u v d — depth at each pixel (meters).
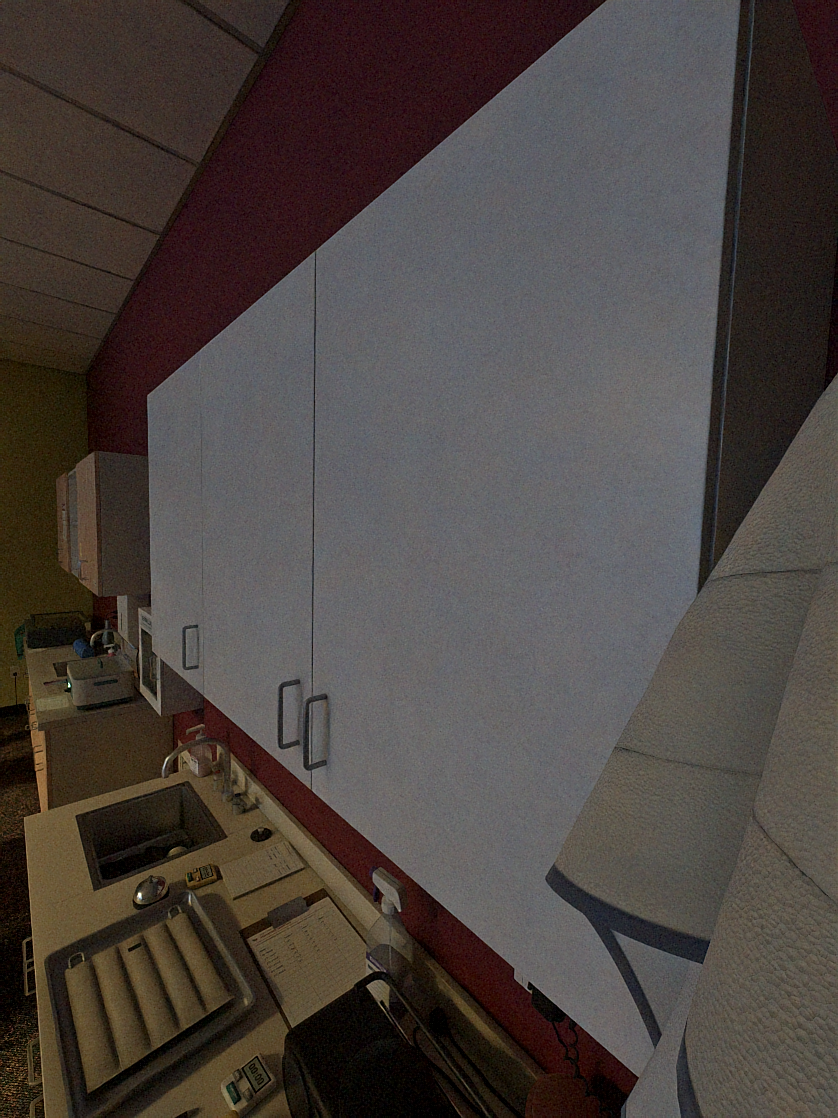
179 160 1.864
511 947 0.424
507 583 0.414
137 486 2.362
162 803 1.734
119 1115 0.784
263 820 1.581
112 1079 0.832
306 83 1.286
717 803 0.182
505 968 0.859
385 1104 0.686
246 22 1.346
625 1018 0.346
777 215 0.346
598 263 0.343
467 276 0.437
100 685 2.347
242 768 1.769
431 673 0.492
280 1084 0.833
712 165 0.287
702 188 0.291
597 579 0.351
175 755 1.561
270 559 0.781
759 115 0.305
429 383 0.481
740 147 0.292
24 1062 1.608
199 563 1.067
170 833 1.758
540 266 0.379
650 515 0.321
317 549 0.663
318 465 0.654
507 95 0.397
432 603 0.488
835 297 0.493
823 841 0.113
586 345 0.352
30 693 3.596
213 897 1.248
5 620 4.370
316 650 0.675
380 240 0.533
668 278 0.307
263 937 1.127
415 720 0.514
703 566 0.304
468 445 0.443
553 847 0.387
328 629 0.648
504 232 0.404
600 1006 0.360
